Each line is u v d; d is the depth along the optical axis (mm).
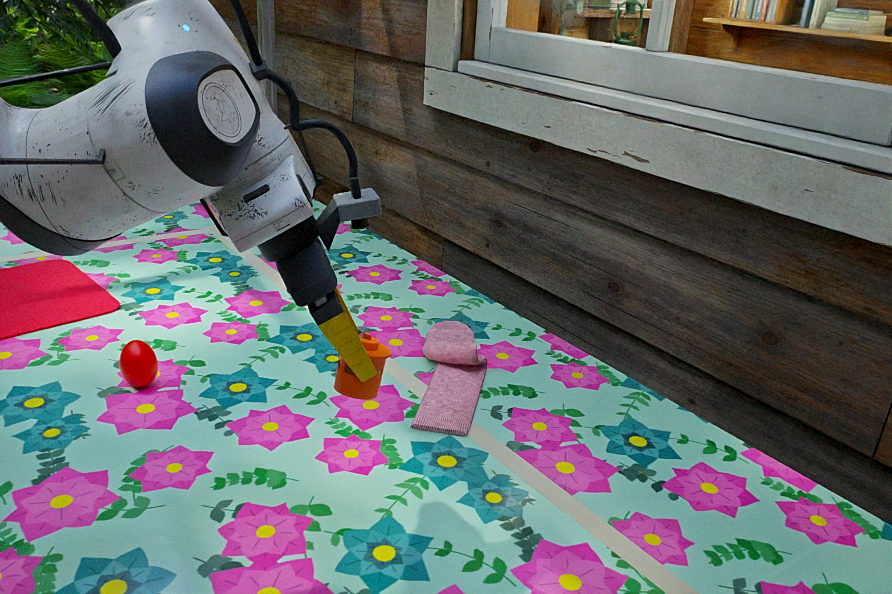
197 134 486
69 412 911
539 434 925
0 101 506
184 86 484
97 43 5958
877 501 922
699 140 999
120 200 504
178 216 1597
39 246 532
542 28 4084
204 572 690
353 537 742
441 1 1385
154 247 1425
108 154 484
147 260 1364
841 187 860
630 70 1113
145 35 518
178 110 478
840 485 956
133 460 833
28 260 1333
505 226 1396
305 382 1006
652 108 1052
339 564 708
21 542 711
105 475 807
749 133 941
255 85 586
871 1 3804
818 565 743
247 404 949
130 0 2956
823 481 974
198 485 801
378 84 1659
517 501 806
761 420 1034
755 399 1036
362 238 1536
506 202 1383
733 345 1043
